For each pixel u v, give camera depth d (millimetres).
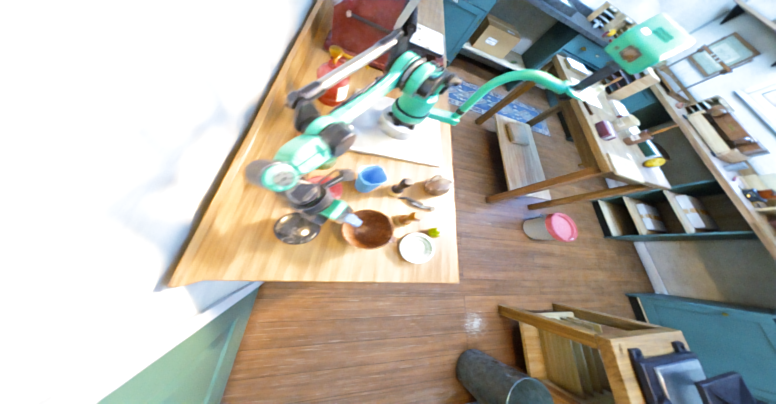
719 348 1487
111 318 240
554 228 1650
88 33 157
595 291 1858
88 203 186
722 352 1473
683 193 1982
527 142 1983
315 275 421
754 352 1373
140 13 189
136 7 185
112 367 243
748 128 1898
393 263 487
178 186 293
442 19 1109
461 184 1808
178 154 278
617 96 1536
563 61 1486
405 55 284
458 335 1280
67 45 148
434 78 303
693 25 2304
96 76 169
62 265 179
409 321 1214
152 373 346
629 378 858
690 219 1812
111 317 239
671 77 2416
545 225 1650
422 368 1141
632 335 978
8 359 159
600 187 2650
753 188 1584
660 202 2264
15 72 128
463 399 1150
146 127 223
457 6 1891
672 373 874
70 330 198
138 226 244
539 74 452
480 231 1672
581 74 1498
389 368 1088
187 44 248
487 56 2354
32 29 131
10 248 145
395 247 504
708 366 1509
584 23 2095
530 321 1232
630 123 1215
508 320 1441
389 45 264
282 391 915
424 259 498
